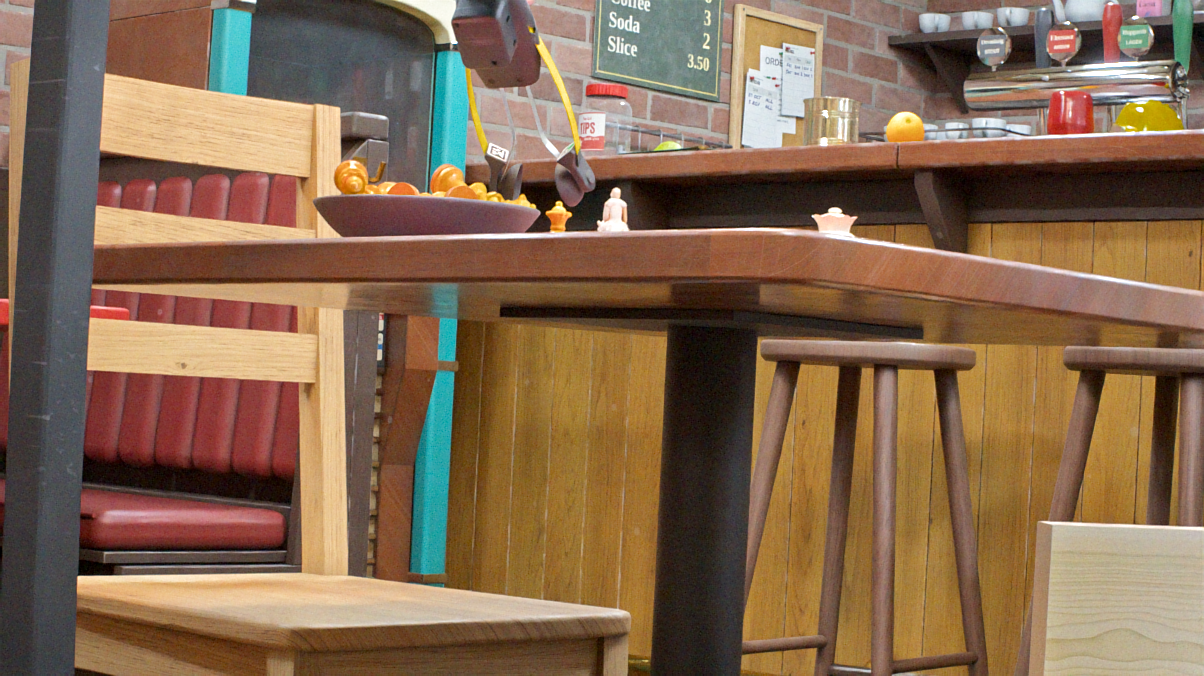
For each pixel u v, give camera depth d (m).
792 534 4.052
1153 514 3.271
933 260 1.416
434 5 4.344
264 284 1.647
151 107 2.324
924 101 6.375
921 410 3.878
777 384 3.479
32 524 1.418
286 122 2.445
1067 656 1.492
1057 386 3.697
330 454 2.440
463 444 4.626
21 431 1.428
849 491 3.647
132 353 2.277
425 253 1.526
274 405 3.636
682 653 1.806
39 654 1.417
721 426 1.809
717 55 5.713
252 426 3.645
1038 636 1.510
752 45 5.791
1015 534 3.738
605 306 1.731
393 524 4.354
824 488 4.009
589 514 4.384
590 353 4.402
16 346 1.434
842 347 3.354
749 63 5.784
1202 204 3.521
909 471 3.888
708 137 5.704
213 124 2.383
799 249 1.329
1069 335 1.818
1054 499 3.143
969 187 3.823
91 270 1.446
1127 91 4.002
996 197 3.785
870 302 1.479
